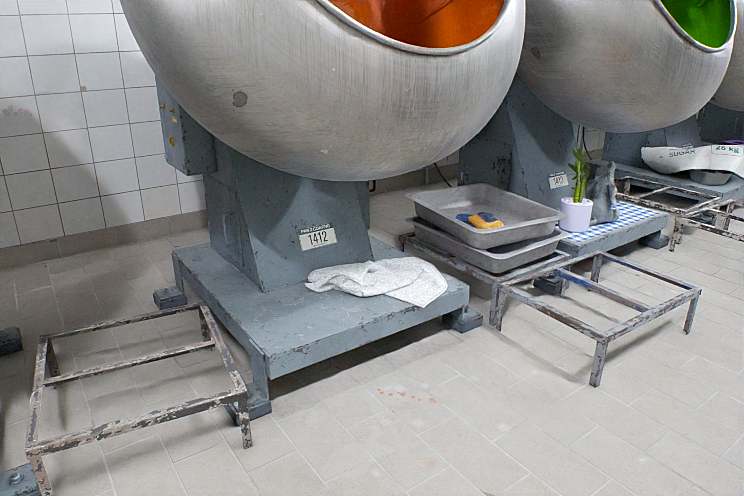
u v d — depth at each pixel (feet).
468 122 4.542
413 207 11.223
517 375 5.722
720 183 10.276
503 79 4.704
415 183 12.741
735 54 8.755
